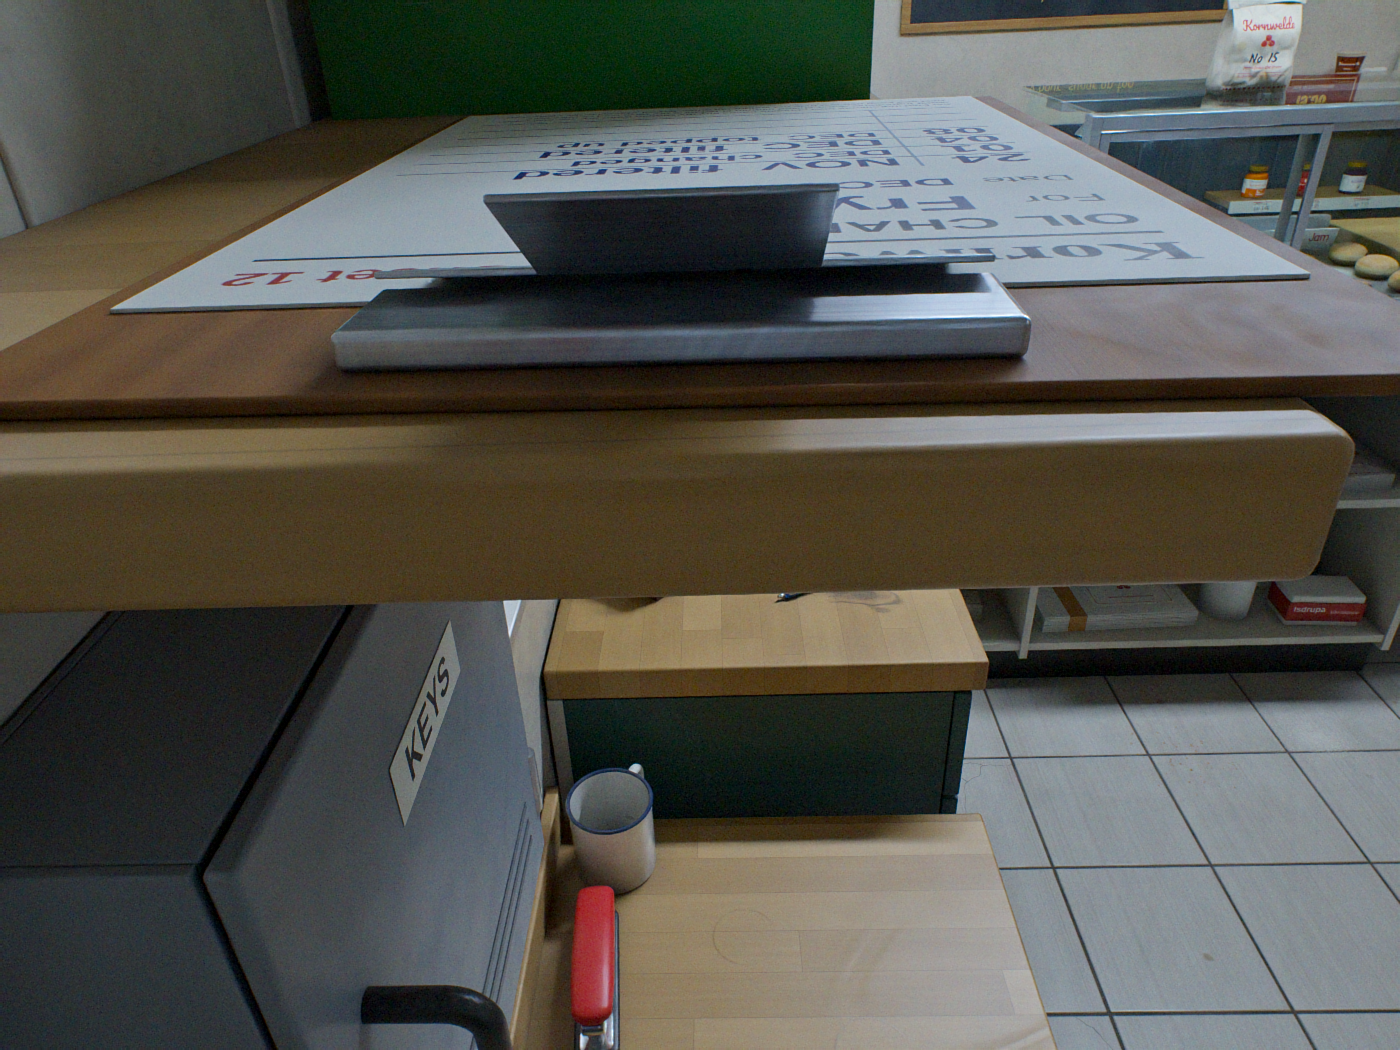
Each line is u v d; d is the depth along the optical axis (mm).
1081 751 2111
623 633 1013
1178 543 123
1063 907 1765
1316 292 154
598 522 123
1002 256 178
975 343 133
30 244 241
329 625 282
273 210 266
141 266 216
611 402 131
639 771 963
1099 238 186
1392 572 2166
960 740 1001
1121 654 2293
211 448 127
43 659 267
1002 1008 801
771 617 1027
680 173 267
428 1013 268
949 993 815
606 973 780
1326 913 1731
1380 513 2200
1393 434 2150
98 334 162
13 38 262
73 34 287
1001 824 1941
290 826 229
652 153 299
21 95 264
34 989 223
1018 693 2286
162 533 125
